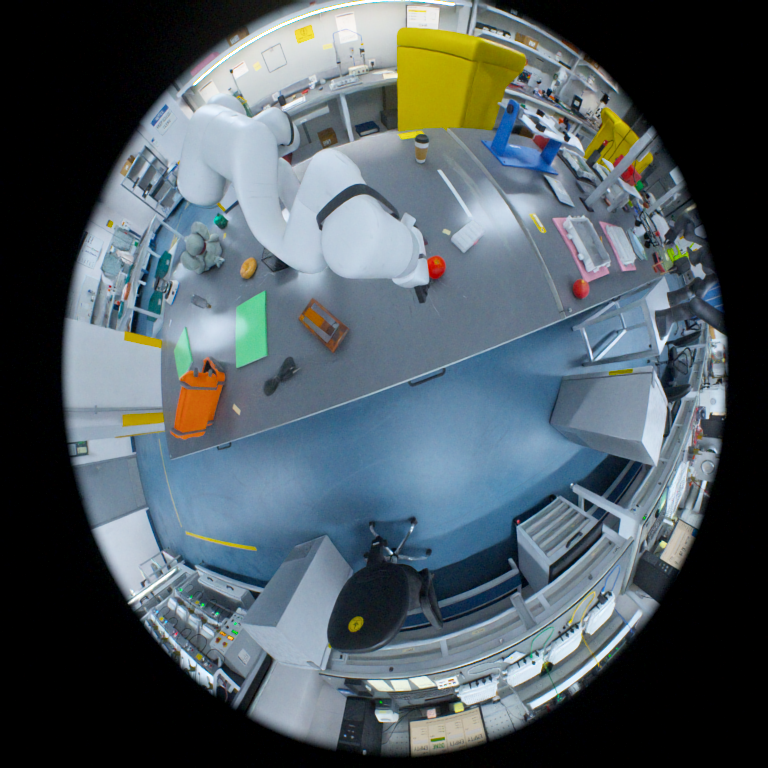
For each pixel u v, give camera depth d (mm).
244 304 522
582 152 584
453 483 1247
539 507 1171
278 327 515
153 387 504
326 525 1253
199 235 420
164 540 1244
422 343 490
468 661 355
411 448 1287
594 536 573
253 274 543
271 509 1280
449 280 502
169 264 1453
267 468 1316
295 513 1271
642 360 1189
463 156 559
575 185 537
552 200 525
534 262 498
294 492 1289
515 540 1155
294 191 445
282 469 1311
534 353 1300
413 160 562
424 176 549
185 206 1948
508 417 1269
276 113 178
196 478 1335
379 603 506
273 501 1286
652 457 367
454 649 451
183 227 1823
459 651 432
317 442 1319
